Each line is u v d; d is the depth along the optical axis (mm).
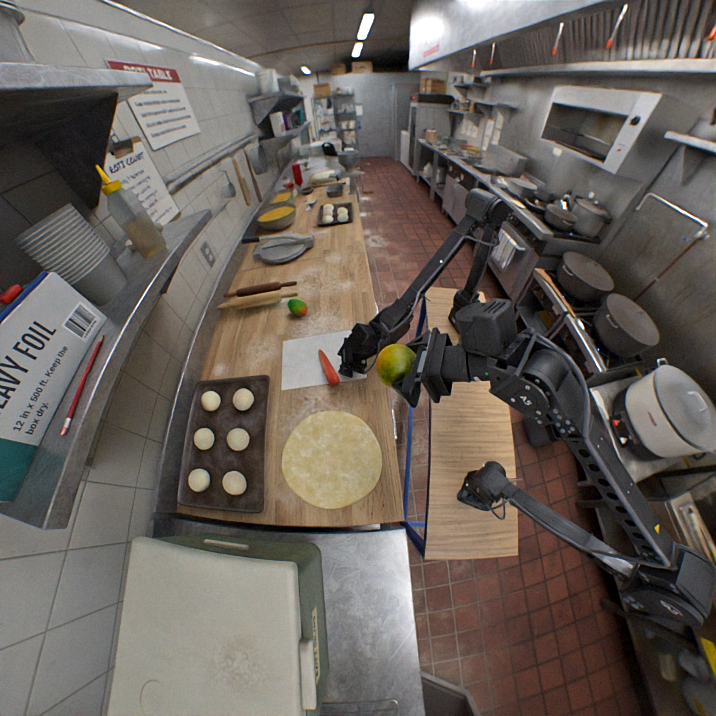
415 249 2661
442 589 983
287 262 1179
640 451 805
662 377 744
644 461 826
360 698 289
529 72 1234
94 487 335
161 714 148
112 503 367
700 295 727
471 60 1685
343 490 600
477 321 258
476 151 2657
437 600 949
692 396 643
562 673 599
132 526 399
